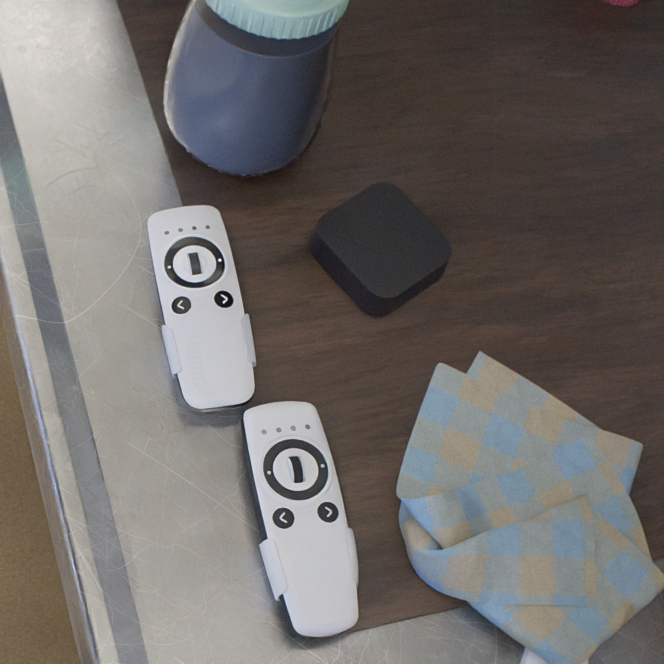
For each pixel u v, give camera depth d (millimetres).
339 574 756
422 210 870
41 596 1713
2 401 1806
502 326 841
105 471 797
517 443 809
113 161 876
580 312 849
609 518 787
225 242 829
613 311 851
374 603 771
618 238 872
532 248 865
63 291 839
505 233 868
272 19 718
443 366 825
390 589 775
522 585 753
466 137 895
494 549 752
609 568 774
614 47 938
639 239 873
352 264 824
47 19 918
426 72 914
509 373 827
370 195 843
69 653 1688
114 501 791
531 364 832
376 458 804
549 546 760
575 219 876
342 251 827
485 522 770
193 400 798
